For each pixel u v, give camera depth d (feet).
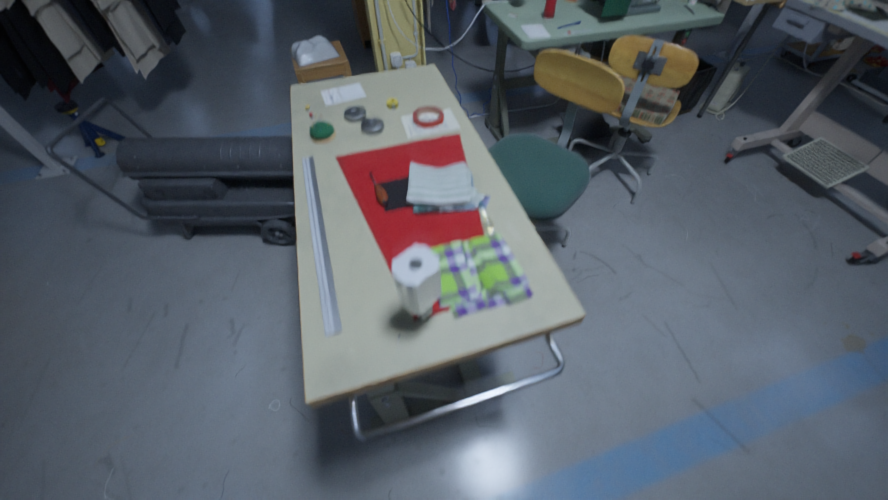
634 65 4.985
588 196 6.793
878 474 3.982
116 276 5.612
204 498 3.828
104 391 4.517
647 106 5.654
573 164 4.546
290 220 5.816
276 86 9.381
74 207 6.564
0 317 5.155
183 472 3.975
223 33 11.556
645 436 4.225
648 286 5.541
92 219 6.377
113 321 5.126
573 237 6.155
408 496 3.850
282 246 6.004
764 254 5.946
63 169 7.124
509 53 10.649
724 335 5.034
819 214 6.536
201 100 8.940
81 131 7.457
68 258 5.830
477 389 4.393
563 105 8.825
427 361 2.220
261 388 4.551
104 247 5.976
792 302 5.373
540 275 2.624
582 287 5.526
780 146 7.124
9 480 3.887
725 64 10.319
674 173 7.237
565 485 3.919
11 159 7.449
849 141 6.554
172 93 9.154
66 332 5.017
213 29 11.760
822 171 6.481
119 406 4.406
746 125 8.347
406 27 6.485
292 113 3.966
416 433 4.241
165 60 10.329
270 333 5.024
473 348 2.274
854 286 5.559
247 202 5.463
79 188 6.888
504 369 4.728
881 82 9.004
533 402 4.467
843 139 6.630
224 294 5.415
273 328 5.072
